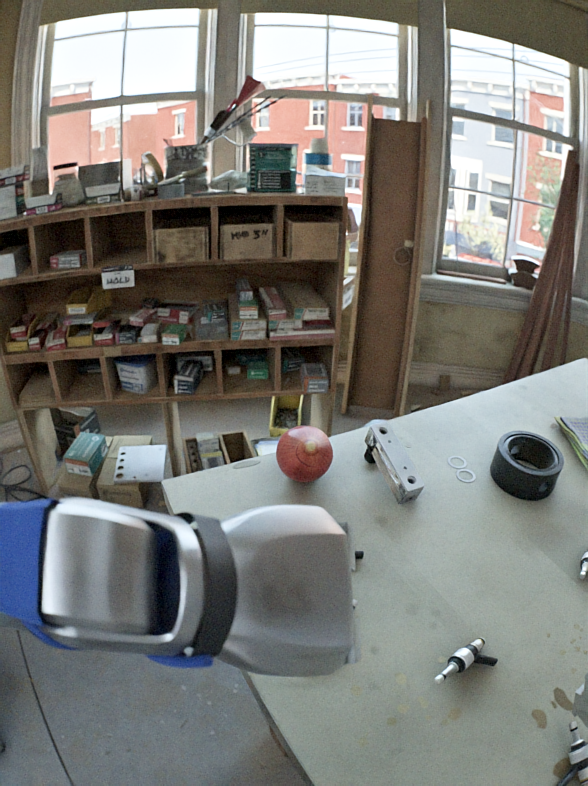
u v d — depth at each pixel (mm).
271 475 593
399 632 385
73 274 1312
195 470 1670
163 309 1614
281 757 871
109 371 1534
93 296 1472
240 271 1701
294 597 181
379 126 1928
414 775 248
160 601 181
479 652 354
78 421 2152
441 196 2118
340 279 1463
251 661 161
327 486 576
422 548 482
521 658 339
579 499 535
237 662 162
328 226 1333
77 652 1097
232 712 992
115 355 1473
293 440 544
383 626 393
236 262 1387
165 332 1455
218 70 1734
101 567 132
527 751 246
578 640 342
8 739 755
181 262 1359
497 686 317
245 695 1045
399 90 1914
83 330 1544
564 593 401
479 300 2329
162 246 1305
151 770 794
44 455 1709
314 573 194
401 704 314
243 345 1529
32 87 1437
